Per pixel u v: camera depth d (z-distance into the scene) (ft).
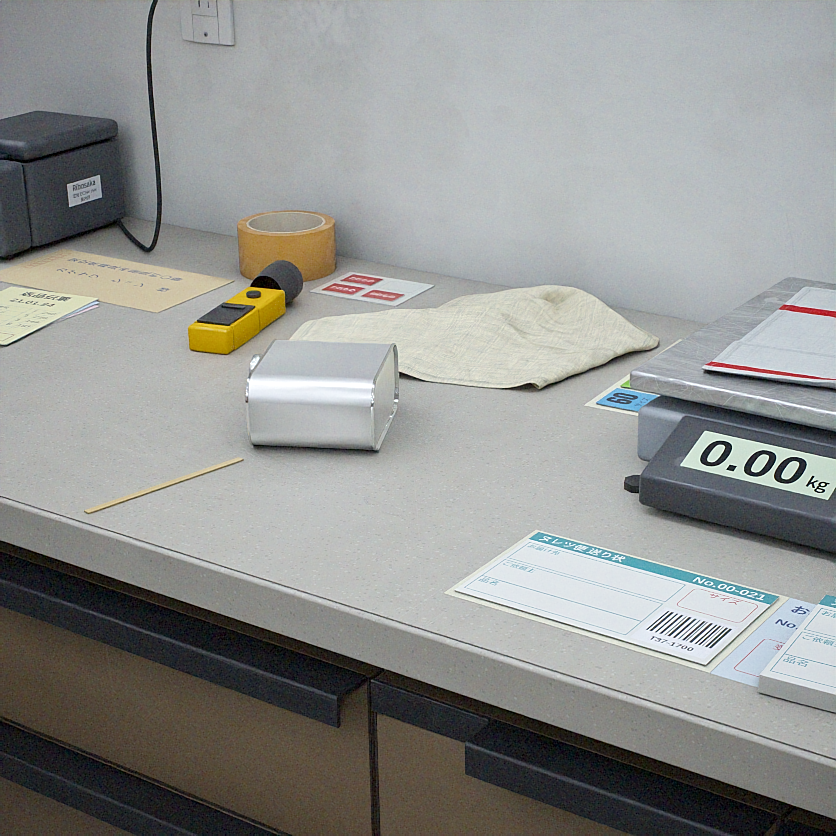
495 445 4.574
